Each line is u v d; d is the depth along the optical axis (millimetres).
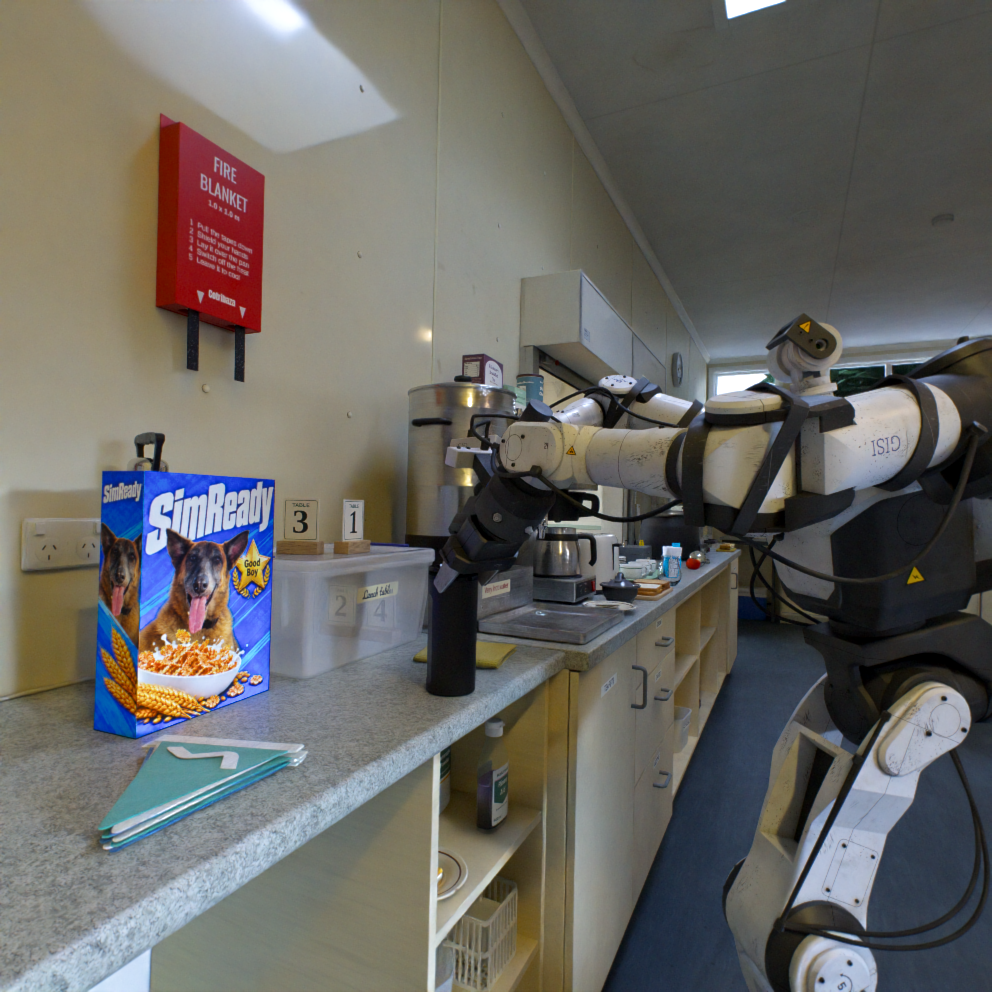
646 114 2850
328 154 1414
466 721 837
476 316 2075
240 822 534
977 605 5868
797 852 822
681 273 4734
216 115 1144
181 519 764
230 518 835
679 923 1770
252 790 594
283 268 1295
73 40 921
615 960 1620
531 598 1644
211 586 808
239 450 1199
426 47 1776
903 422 566
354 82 1493
